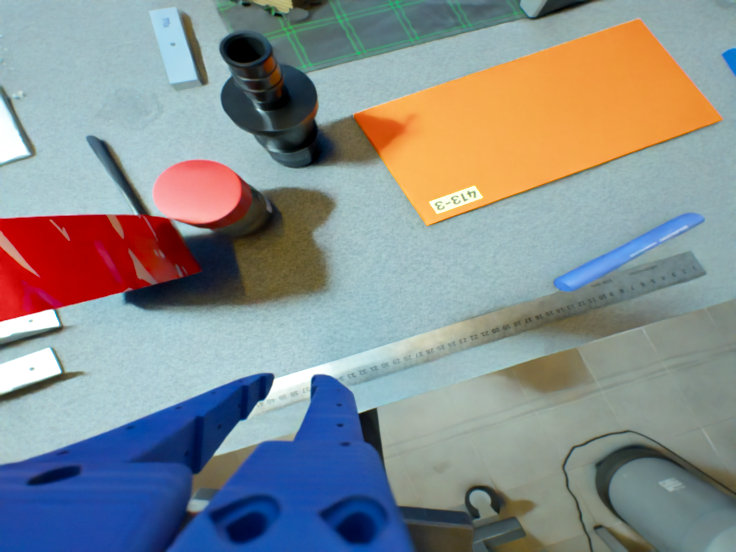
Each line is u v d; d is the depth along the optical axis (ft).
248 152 0.724
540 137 0.716
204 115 0.736
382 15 0.770
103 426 0.645
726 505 2.368
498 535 2.604
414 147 0.711
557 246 0.700
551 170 0.706
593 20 0.775
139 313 0.675
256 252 0.694
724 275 0.694
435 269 0.692
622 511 2.818
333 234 0.701
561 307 0.679
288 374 0.661
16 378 0.650
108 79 0.746
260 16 0.765
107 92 0.742
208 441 0.197
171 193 0.503
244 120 0.505
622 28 0.754
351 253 0.695
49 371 0.652
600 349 3.419
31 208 0.704
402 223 0.705
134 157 0.721
